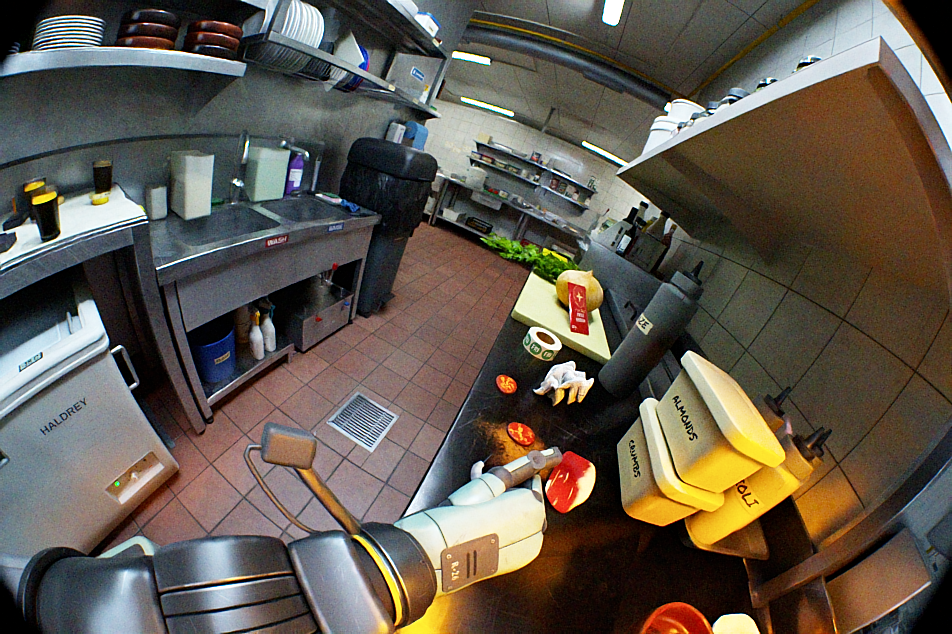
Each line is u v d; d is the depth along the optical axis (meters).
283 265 0.979
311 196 1.392
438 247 3.759
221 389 0.893
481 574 0.133
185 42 0.286
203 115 0.644
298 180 1.283
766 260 0.526
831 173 0.160
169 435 0.712
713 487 0.215
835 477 0.177
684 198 0.867
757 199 0.427
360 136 1.620
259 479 0.095
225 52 0.387
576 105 3.215
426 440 1.307
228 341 0.882
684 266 1.040
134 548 0.254
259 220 0.983
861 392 0.184
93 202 0.291
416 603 0.094
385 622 0.077
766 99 0.147
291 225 0.968
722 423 0.194
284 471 0.890
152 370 0.846
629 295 1.140
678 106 0.717
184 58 0.290
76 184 0.279
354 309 1.749
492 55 2.543
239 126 0.835
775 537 0.220
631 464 0.312
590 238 1.181
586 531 0.246
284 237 0.896
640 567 0.214
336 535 0.102
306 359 1.408
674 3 0.680
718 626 0.129
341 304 1.570
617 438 0.398
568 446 0.352
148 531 0.406
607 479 0.320
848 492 0.140
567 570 0.203
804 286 0.385
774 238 0.494
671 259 1.191
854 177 0.123
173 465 0.578
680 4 0.662
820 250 0.344
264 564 0.069
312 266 1.157
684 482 0.232
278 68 0.656
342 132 1.455
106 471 0.309
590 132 4.196
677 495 0.218
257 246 0.793
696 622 0.134
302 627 0.058
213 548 0.058
